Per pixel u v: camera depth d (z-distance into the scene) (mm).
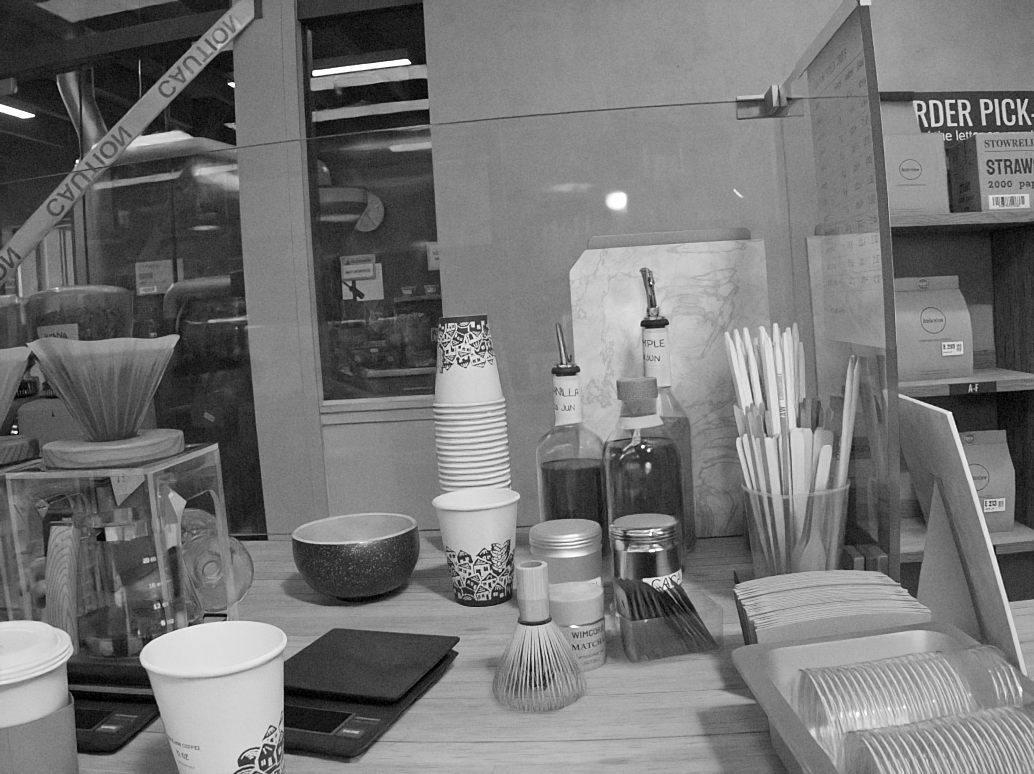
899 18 2289
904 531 2243
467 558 909
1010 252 2172
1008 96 2251
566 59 2390
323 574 917
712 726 610
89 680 651
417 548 968
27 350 723
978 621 856
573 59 2389
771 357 846
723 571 978
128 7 4816
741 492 1118
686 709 642
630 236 1153
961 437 2183
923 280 2172
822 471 782
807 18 2316
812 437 843
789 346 860
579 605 724
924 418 823
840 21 758
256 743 508
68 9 4150
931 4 2276
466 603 922
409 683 657
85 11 4253
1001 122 2259
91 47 2709
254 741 506
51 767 506
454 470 1111
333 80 6915
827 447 773
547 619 675
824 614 624
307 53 2687
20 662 493
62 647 521
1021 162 2024
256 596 992
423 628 863
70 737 521
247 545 1237
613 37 2373
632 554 833
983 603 820
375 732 603
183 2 4296
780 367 842
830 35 798
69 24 4158
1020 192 2031
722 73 2352
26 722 493
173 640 552
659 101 2375
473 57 2415
